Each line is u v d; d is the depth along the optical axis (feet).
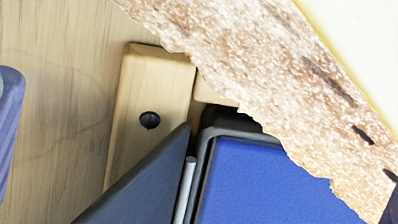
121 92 0.882
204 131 0.886
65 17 0.866
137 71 0.866
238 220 0.947
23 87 0.302
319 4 0.453
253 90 0.446
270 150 0.893
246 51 0.433
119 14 0.861
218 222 0.950
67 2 0.856
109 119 0.935
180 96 0.881
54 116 0.935
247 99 0.449
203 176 0.954
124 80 0.873
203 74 0.442
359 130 0.457
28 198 1.003
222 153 0.896
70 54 0.890
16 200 1.006
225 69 0.440
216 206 0.937
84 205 1.006
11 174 0.984
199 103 0.918
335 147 0.463
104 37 0.877
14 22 0.872
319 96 0.445
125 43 0.880
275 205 0.932
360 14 0.517
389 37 0.560
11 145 0.308
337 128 0.456
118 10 0.859
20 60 0.897
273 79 0.441
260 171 0.907
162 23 0.427
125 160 0.930
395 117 0.481
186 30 0.429
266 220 0.945
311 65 0.436
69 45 0.884
